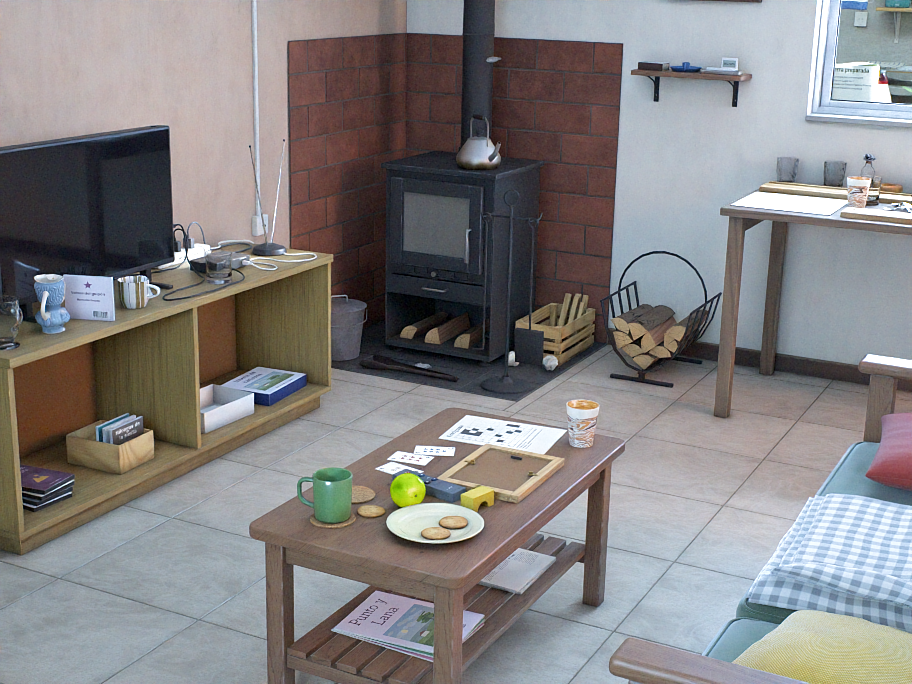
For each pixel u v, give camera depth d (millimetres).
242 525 3787
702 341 5476
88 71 4113
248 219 4956
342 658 2781
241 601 3341
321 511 2734
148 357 4144
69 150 3748
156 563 3539
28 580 3428
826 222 4421
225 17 4665
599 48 5381
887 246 5043
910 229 4301
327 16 5224
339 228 5513
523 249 5397
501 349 5348
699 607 3363
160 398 4161
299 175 5198
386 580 2653
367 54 5510
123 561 3546
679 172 5354
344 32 5347
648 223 5466
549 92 5526
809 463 4360
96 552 3596
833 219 4408
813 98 5117
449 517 2764
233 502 3944
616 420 4730
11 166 3566
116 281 4198
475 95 5299
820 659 2002
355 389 5006
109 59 4186
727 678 1834
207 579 3454
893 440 3014
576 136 5516
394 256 5320
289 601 2800
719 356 4731
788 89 5079
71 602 3317
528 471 3024
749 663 2030
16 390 3975
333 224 5471
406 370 5179
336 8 5272
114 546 3635
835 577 2372
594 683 2996
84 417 4255
